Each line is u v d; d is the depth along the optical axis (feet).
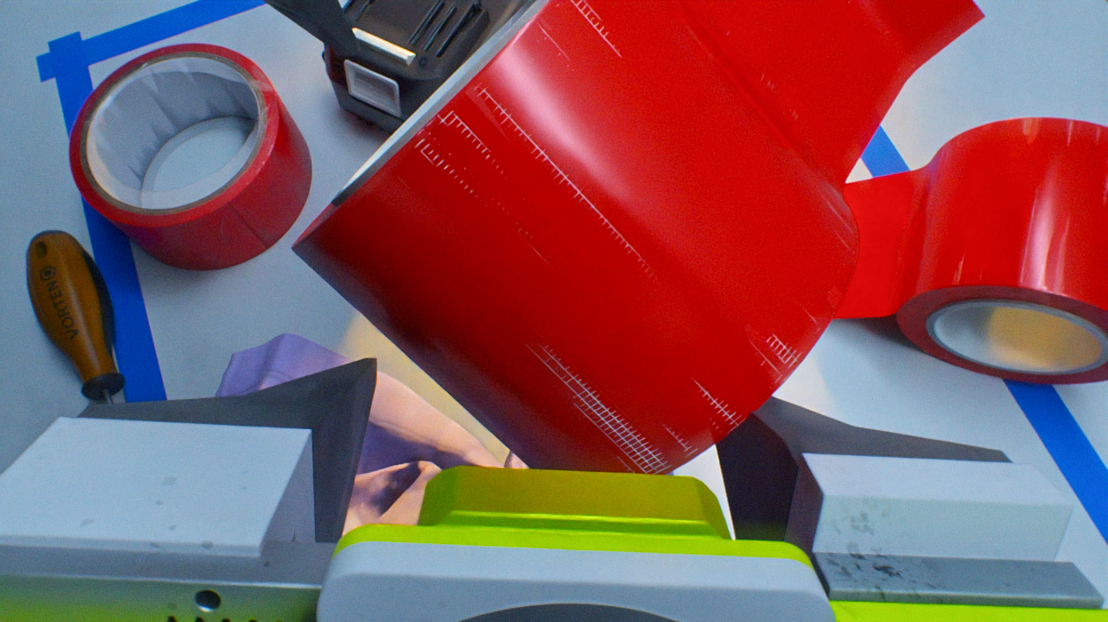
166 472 0.381
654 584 0.286
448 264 0.497
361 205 0.488
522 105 0.466
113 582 0.324
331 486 0.480
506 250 0.488
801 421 0.509
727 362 0.519
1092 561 1.230
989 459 0.460
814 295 0.537
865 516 0.408
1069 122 1.142
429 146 0.466
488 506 0.309
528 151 0.471
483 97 0.461
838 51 0.689
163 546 0.338
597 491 0.323
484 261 0.492
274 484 0.378
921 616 0.382
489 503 0.311
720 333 0.514
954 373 1.341
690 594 0.288
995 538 0.414
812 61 0.672
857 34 0.703
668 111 0.500
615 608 0.284
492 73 0.460
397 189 0.478
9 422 1.390
